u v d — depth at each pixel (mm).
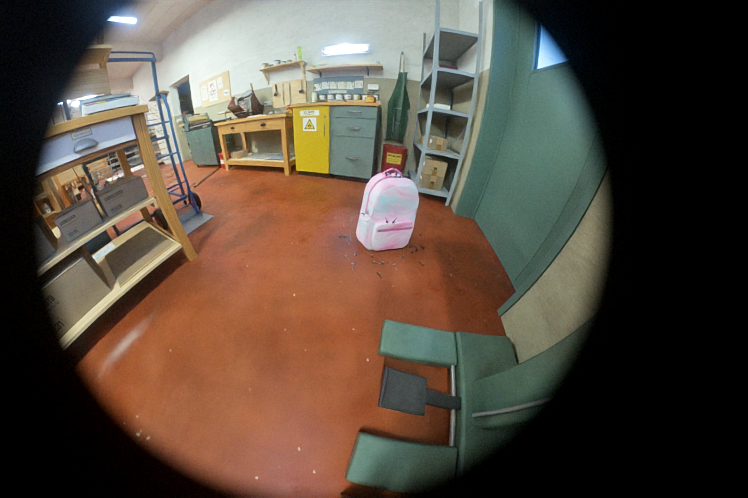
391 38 1434
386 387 322
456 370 398
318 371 484
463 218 1329
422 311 660
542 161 537
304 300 741
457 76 1051
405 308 683
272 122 1953
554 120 415
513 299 499
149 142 562
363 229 967
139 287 688
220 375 436
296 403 390
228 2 1574
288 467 223
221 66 2283
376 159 2325
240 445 258
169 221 749
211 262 917
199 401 343
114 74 2434
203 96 2714
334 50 1685
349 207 1490
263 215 1382
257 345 553
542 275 382
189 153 4068
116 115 378
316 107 1704
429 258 942
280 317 665
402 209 890
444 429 268
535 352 293
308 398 405
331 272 885
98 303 421
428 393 312
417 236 1129
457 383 359
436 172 1472
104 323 451
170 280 769
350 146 1806
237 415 334
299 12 1528
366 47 1555
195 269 860
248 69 2199
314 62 1891
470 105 1126
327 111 1689
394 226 900
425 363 450
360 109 1565
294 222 1292
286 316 670
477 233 1131
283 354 532
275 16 1623
